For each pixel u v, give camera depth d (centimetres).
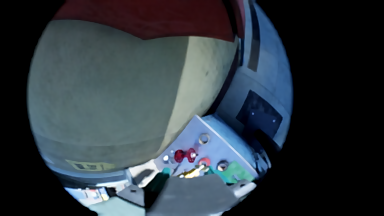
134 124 18.6
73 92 7.5
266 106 31.3
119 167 32.4
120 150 21.9
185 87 21.9
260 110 38.3
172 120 28.4
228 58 33.0
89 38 5.8
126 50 9.7
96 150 15.8
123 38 8.5
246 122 51.1
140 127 20.5
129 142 21.9
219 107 83.2
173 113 25.9
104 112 12.6
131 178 31.3
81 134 11.0
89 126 11.7
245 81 58.0
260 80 40.1
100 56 8.1
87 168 17.5
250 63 50.5
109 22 5.1
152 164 48.5
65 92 6.5
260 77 39.8
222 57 27.3
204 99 36.8
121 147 21.2
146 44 10.7
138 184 28.8
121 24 5.6
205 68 23.0
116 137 17.6
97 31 6.0
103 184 114.1
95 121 12.1
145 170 41.5
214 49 20.7
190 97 26.7
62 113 6.8
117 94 12.5
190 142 33.0
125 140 20.2
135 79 13.0
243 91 60.0
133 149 26.0
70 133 8.9
